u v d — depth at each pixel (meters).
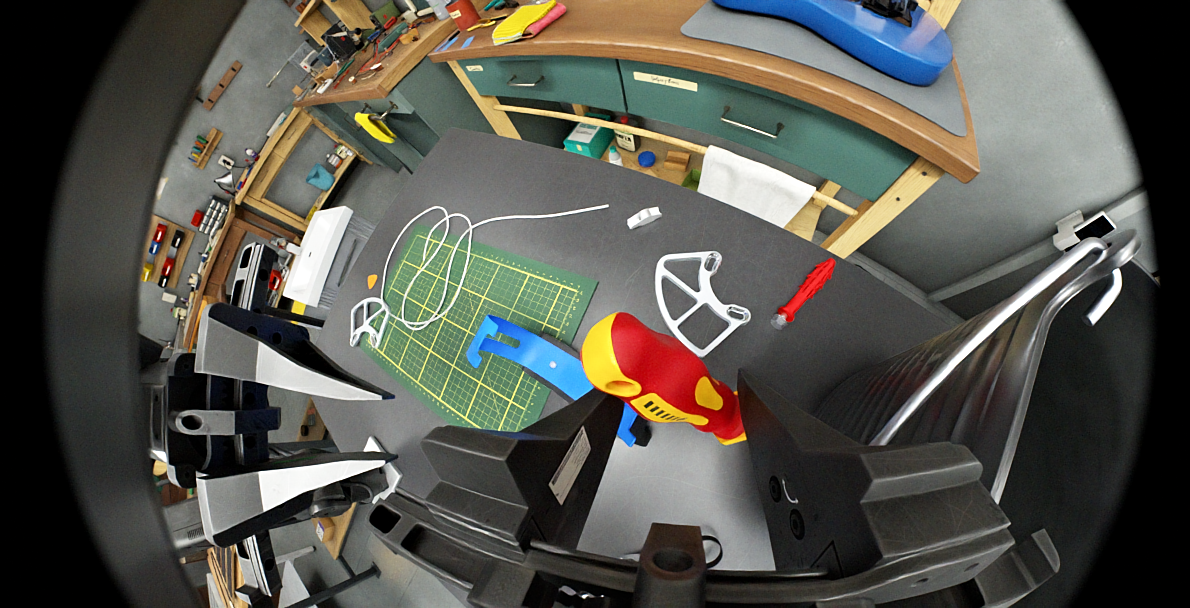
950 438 0.060
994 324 0.053
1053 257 0.296
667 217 0.321
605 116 1.050
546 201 0.369
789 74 0.268
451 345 0.345
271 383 0.070
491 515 0.054
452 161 0.450
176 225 0.925
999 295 0.546
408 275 0.398
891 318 0.231
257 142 1.282
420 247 0.407
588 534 0.253
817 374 0.241
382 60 0.629
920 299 0.850
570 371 0.278
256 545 0.056
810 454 0.052
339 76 0.804
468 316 0.349
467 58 0.521
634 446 0.268
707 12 0.333
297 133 1.382
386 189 1.861
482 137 0.447
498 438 0.056
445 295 0.368
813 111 0.310
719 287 0.287
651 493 0.252
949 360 0.066
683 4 0.358
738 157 0.513
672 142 0.570
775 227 0.287
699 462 0.249
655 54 0.345
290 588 0.967
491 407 0.311
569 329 0.312
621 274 0.316
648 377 0.082
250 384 0.077
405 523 0.058
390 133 0.813
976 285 0.595
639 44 0.342
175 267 1.001
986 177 0.369
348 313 0.425
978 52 0.196
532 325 0.324
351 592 1.099
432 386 0.337
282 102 1.296
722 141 0.945
